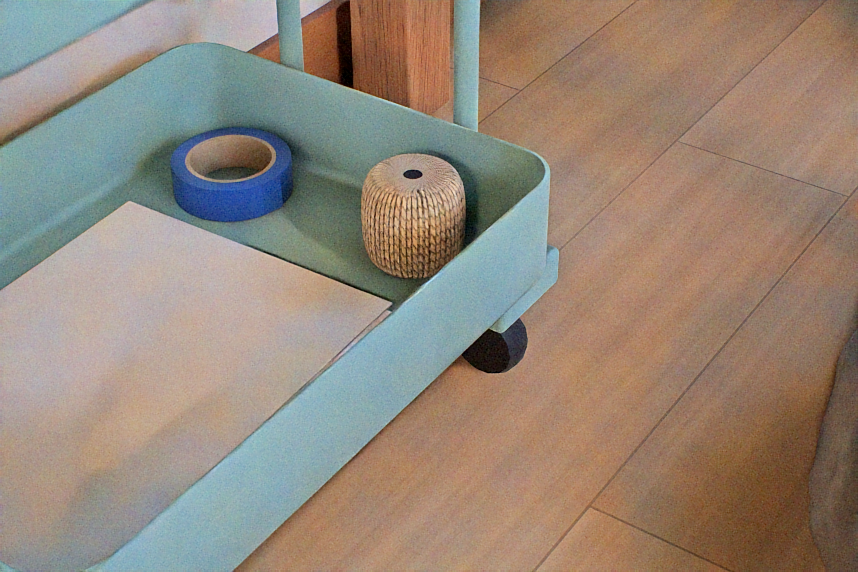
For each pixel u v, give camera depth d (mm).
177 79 1045
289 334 889
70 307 911
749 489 918
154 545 677
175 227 979
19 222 964
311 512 905
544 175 909
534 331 1044
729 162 1218
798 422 967
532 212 892
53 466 800
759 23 1414
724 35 1395
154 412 834
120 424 826
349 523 898
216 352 876
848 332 1041
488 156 943
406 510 906
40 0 509
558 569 867
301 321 899
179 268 943
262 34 1196
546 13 1433
